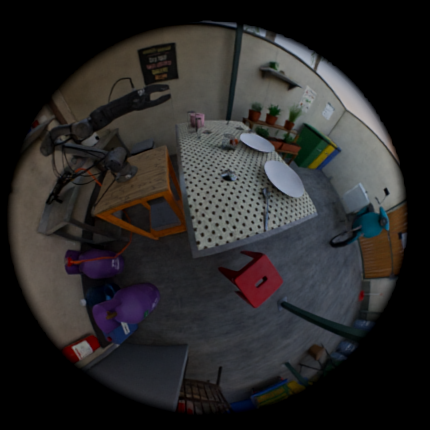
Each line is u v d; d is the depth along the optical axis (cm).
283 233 107.3
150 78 36.6
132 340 50.0
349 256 85.5
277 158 49.6
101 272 55.0
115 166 27.7
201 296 82.3
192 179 39.8
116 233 83.0
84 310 31.6
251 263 57.1
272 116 82.8
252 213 34.6
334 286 70.5
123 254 93.5
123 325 45.9
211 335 64.1
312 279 82.2
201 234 31.6
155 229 85.8
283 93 59.6
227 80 55.1
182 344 57.4
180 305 77.6
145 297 57.3
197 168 42.3
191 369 38.3
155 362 28.0
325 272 83.0
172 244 101.2
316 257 93.4
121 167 30.1
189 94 69.9
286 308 64.7
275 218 34.1
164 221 84.2
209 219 33.5
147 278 86.1
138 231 65.8
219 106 91.6
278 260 95.3
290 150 117.7
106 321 26.2
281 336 55.4
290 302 74.4
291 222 33.8
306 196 39.4
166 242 101.7
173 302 78.5
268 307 75.1
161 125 101.4
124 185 36.3
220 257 97.5
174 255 97.1
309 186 143.1
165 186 35.6
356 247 90.1
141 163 41.6
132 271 87.3
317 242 101.6
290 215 34.8
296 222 33.8
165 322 68.2
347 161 89.0
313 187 143.6
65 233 40.6
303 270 88.5
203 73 45.1
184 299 80.4
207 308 77.4
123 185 36.4
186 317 72.6
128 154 113.2
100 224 85.6
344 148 82.0
